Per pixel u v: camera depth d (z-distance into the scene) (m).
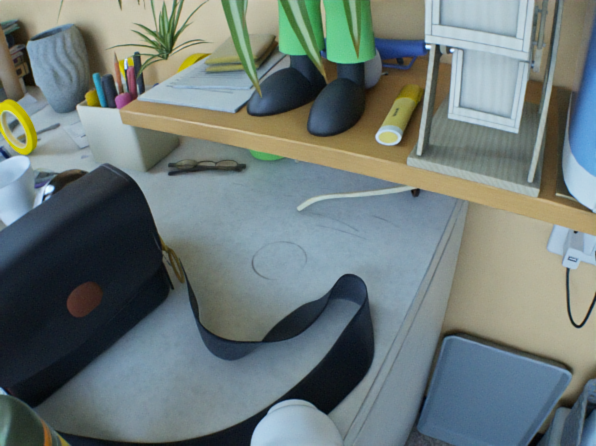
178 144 0.674
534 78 0.500
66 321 0.334
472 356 0.857
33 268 0.299
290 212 0.530
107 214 0.341
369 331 0.380
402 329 0.396
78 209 0.332
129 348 0.393
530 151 0.352
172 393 0.355
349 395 0.345
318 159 0.401
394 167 0.366
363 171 0.385
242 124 0.436
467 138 0.373
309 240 0.490
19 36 0.971
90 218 0.332
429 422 1.041
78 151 0.703
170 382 0.364
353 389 0.349
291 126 0.425
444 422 1.013
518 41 0.199
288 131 0.417
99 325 0.352
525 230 0.639
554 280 0.663
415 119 0.420
